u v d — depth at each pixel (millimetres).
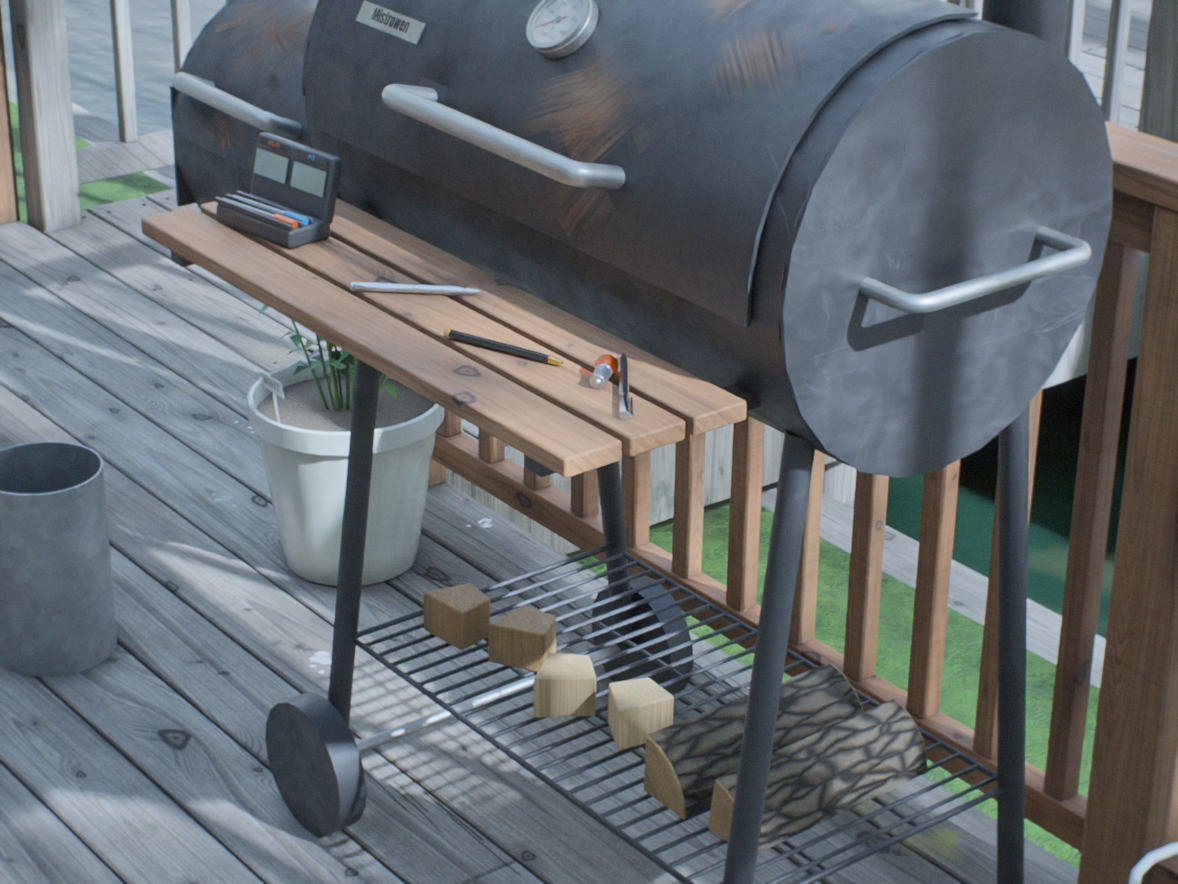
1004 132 2347
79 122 6911
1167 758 2841
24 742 3347
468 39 2589
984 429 2484
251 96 3046
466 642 3068
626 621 3143
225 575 3792
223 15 3161
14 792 3235
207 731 3378
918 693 3172
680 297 2364
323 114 2791
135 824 3170
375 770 3294
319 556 3734
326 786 3086
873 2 2342
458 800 3230
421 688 2986
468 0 2614
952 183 2325
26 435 4249
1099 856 2936
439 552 3870
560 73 2475
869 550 3185
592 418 2253
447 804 3226
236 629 3638
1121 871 2912
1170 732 2826
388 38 2683
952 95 2283
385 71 2683
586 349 2398
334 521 3691
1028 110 2357
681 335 2399
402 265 2601
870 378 2348
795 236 2219
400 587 3763
